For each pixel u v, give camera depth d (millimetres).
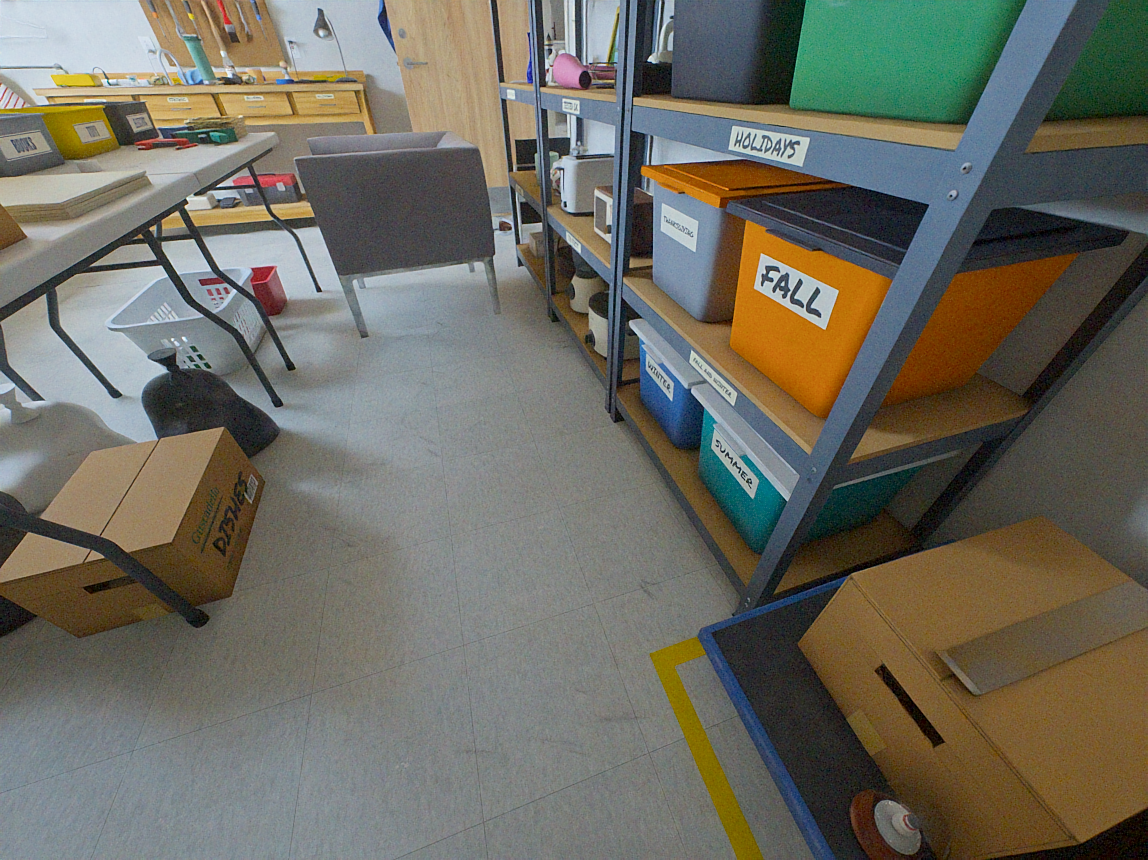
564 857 678
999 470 815
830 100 553
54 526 726
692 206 864
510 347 1931
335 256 1758
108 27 2827
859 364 528
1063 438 716
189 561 918
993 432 720
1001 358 774
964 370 713
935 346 632
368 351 1914
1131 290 595
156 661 910
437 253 1893
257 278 2263
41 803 734
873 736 596
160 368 1818
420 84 2998
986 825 461
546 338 1993
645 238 1272
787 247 652
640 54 902
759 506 870
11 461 1179
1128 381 632
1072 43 320
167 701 852
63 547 866
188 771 766
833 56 534
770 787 742
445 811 722
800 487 674
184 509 940
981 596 555
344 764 772
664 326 1004
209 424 1279
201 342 1654
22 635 955
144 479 1010
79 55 2861
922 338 607
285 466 1358
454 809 724
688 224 895
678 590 1024
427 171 1696
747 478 886
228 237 3265
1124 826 546
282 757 781
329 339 2003
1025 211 656
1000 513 828
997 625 526
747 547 963
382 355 1886
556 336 2007
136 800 736
